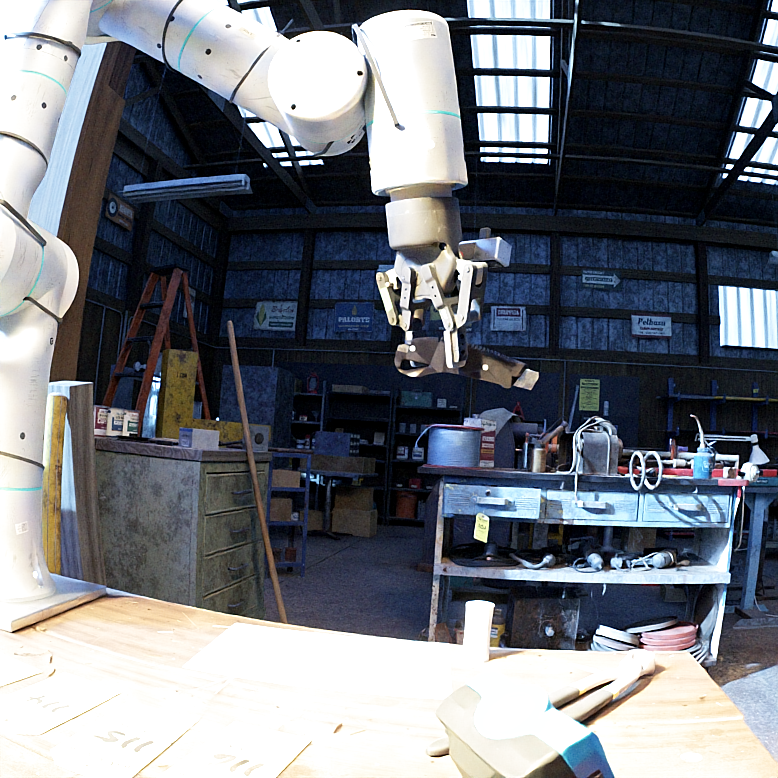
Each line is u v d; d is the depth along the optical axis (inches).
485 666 23.41
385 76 23.32
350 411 367.67
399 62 23.02
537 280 364.79
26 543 23.86
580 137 312.83
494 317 365.25
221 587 100.94
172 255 341.71
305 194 370.79
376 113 23.97
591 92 283.13
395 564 225.65
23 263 22.92
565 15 235.33
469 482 108.87
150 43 26.67
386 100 23.17
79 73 88.02
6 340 23.90
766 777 12.27
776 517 318.64
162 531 94.30
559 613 108.42
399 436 361.23
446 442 109.01
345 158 318.72
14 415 23.62
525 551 121.90
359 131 28.94
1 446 23.10
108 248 278.21
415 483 351.25
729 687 96.47
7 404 23.37
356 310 379.60
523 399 351.77
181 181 205.98
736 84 254.24
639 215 358.02
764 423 325.84
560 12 242.78
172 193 209.77
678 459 117.14
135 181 297.45
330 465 282.35
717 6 217.37
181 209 346.49
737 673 103.43
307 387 362.49
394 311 27.40
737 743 14.71
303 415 356.28
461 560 109.82
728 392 331.68
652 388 339.93
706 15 224.89
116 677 18.21
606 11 237.07
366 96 24.34
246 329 392.30
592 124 302.72
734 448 327.83
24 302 24.38
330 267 385.38
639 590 187.92
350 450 285.76
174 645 22.55
